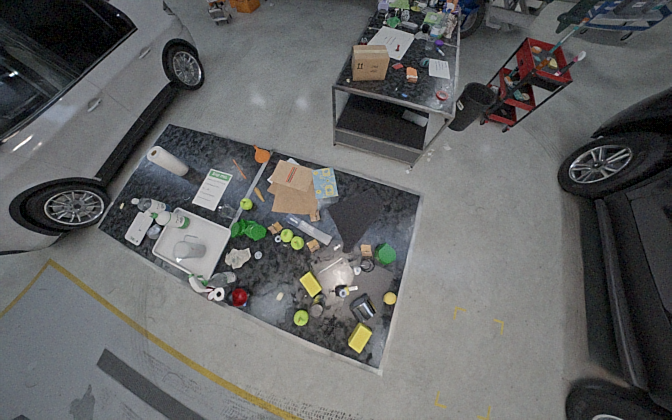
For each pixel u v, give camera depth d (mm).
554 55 1590
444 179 1960
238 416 1308
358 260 930
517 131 2172
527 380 1315
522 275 1604
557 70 1506
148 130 2364
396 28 1630
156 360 1443
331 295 879
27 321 1557
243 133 2250
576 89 2466
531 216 1793
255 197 1061
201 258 948
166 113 2457
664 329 978
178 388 1372
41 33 1708
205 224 1011
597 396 1103
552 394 1268
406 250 939
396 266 915
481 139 2132
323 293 880
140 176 1144
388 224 987
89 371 1404
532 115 2268
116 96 1659
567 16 2520
